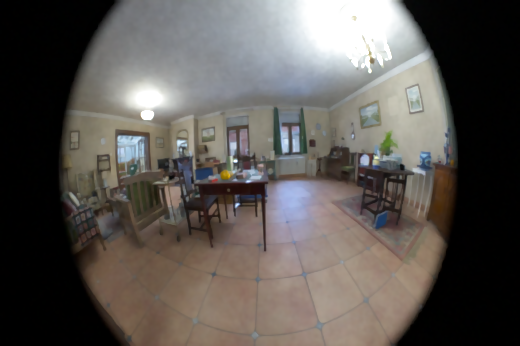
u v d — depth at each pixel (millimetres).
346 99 2921
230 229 1556
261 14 863
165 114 3283
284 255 1040
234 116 4600
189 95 2679
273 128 4341
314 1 537
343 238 1039
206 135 4687
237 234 1445
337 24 733
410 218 580
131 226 776
